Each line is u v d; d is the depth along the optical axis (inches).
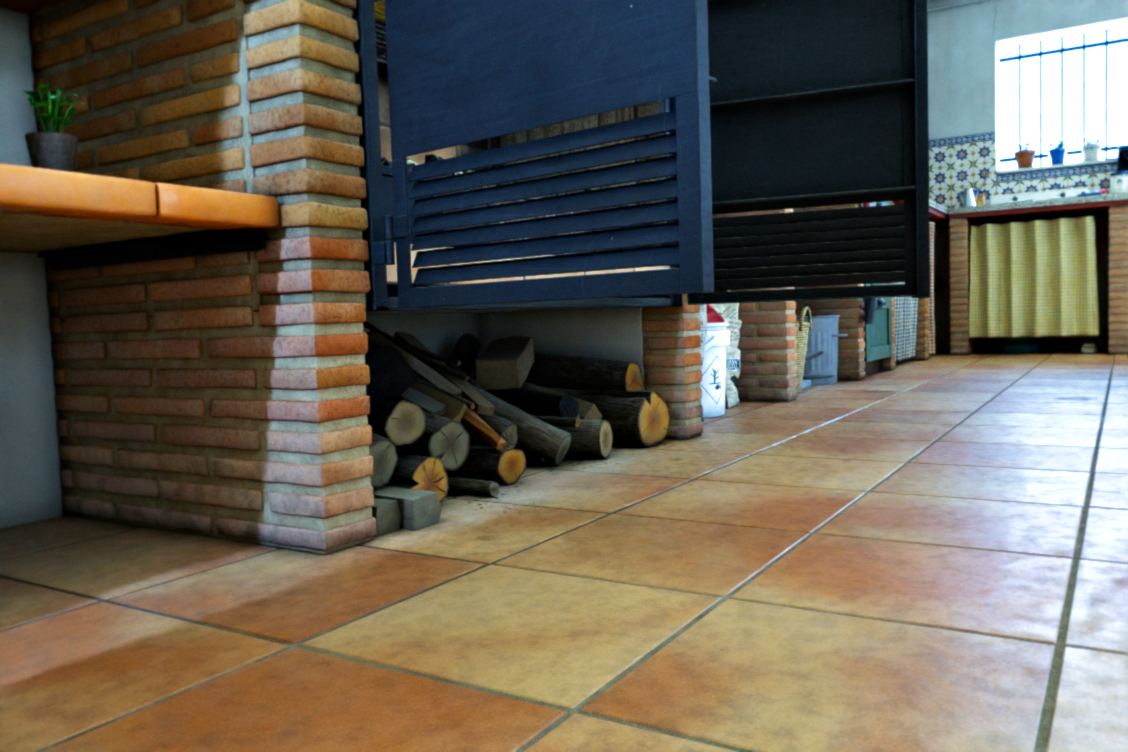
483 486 63.13
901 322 190.23
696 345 90.48
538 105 43.56
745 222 83.24
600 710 28.35
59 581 45.39
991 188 237.40
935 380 150.27
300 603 40.42
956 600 37.80
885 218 78.53
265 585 43.46
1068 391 124.30
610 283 41.44
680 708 28.30
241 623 37.94
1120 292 204.23
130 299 56.12
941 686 29.29
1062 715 26.95
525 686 30.42
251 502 51.45
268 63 48.38
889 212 78.58
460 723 27.78
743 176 83.40
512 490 65.63
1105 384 132.84
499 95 45.21
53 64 58.92
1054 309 213.93
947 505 55.84
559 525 54.00
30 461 60.09
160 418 55.68
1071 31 228.46
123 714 29.38
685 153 38.34
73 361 60.29
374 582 43.34
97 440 59.46
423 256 50.60
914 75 77.33
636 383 89.46
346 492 49.92
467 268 48.39
